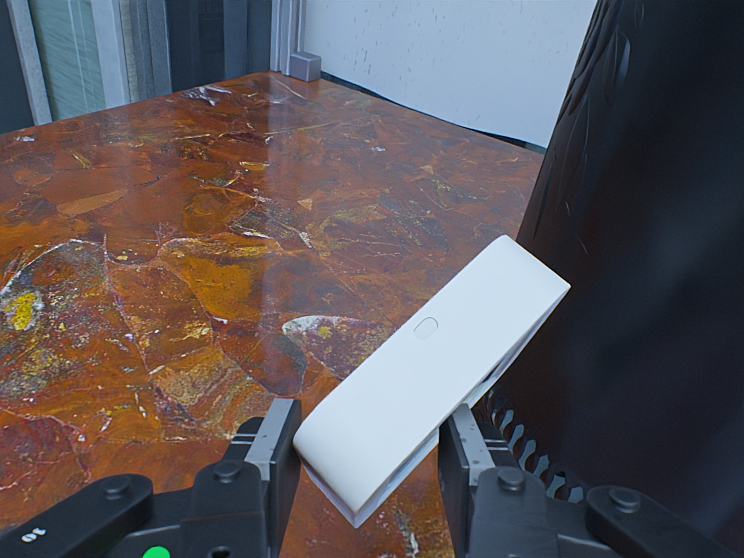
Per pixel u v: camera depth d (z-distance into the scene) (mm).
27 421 245
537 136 608
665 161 149
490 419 244
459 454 115
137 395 264
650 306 161
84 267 336
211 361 288
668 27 144
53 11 1229
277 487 112
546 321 202
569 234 187
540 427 213
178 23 1087
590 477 197
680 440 167
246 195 434
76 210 385
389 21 636
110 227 374
